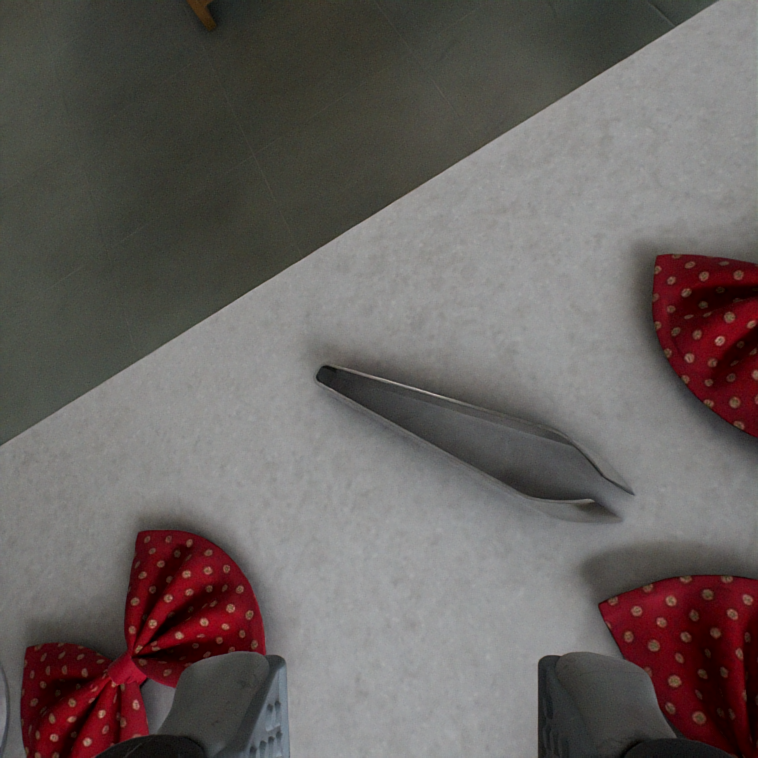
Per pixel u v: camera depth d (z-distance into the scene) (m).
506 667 0.223
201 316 1.487
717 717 0.194
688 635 0.204
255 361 0.303
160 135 1.755
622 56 1.348
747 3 0.281
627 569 0.221
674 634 0.205
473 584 0.236
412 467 0.259
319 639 0.248
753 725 0.188
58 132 1.915
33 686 0.274
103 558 0.293
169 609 0.260
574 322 0.257
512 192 0.287
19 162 1.929
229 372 0.305
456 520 0.246
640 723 0.081
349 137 1.524
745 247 0.245
